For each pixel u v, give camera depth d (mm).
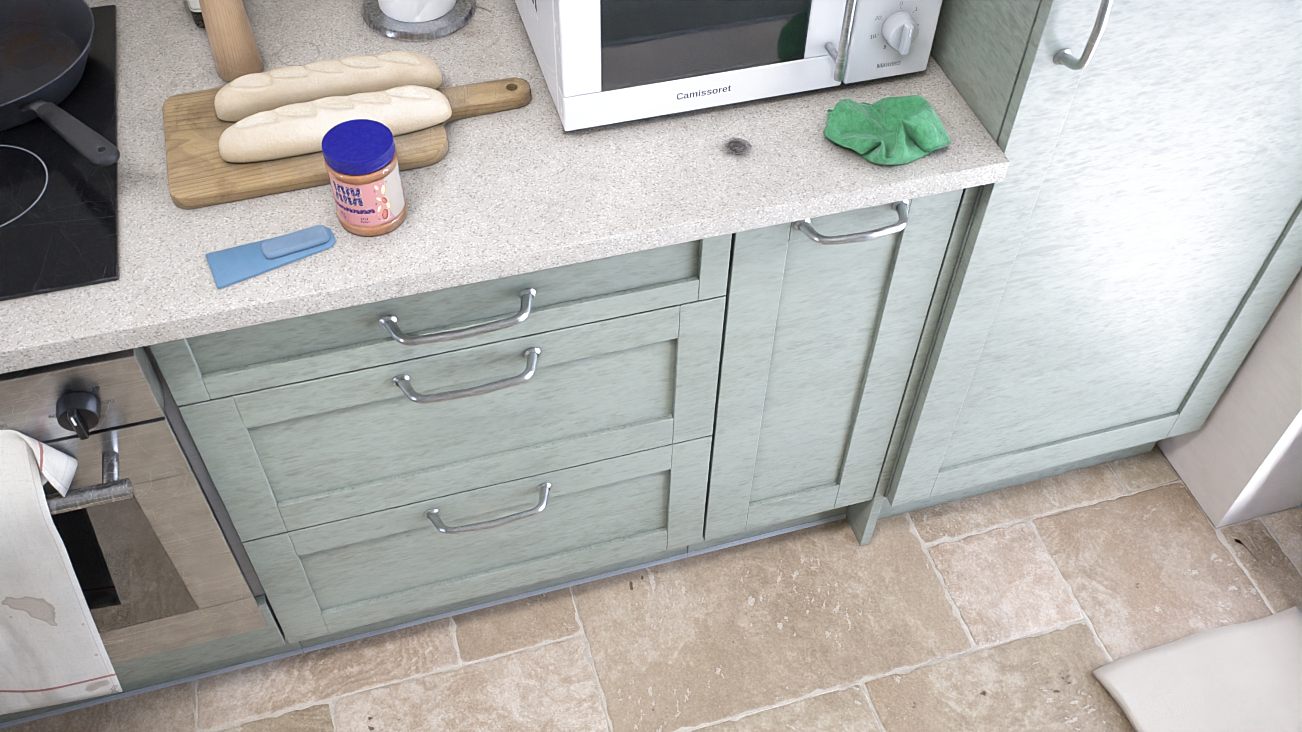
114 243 1237
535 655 1937
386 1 1483
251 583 1664
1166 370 1901
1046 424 1919
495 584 1821
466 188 1315
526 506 1698
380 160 1195
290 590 1670
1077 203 1506
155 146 1347
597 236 1271
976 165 1362
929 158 1368
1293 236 1697
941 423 1804
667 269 1407
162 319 1179
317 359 1338
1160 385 1933
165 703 1869
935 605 2015
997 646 1969
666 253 1386
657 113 1378
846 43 1324
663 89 1354
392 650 1937
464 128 1382
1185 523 2135
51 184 1293
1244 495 2055
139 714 1857
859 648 1960
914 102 1379
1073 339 1748
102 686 1515
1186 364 1905
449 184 1318
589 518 1772
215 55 1402
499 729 1855
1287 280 1784
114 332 1169
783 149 1372
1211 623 2007
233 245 1248
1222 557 2091
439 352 1388
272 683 1895
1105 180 1487
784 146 1375
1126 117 1409
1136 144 1452
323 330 1317
